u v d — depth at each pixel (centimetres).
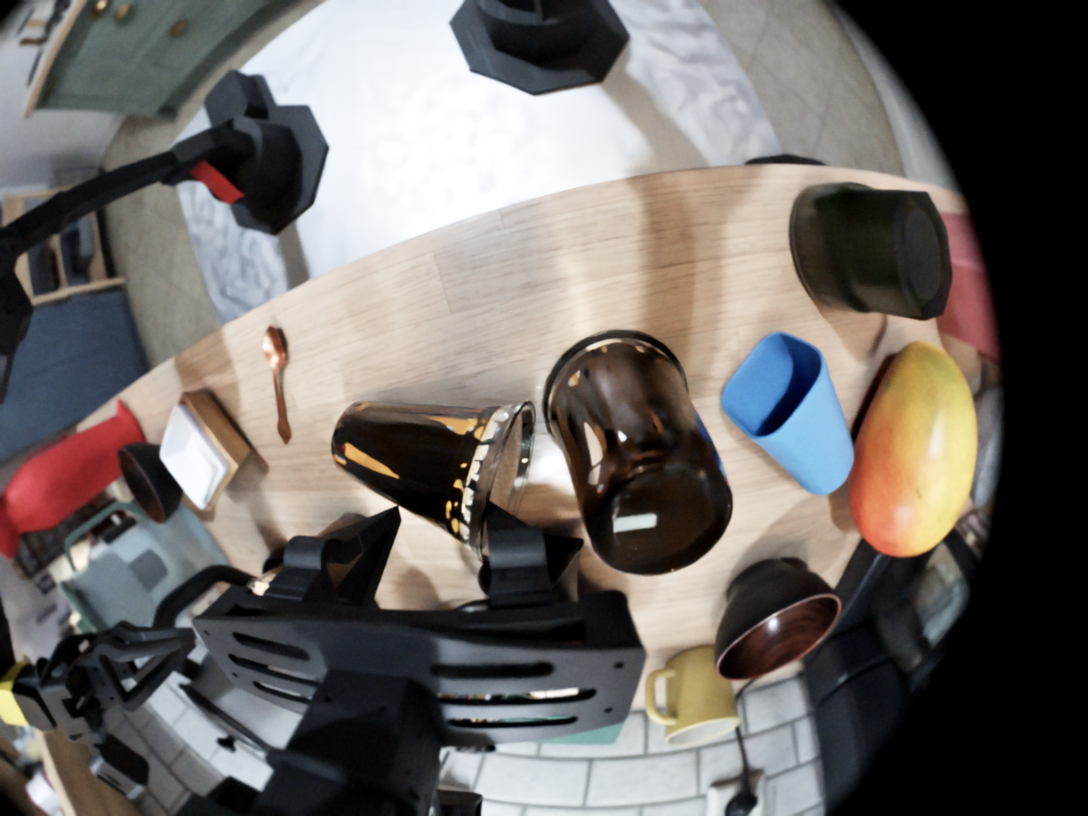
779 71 35.6
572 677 6.6
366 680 7.6
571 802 22.3
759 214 12.3
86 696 10.1
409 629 7.3
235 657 9.8
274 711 22.6
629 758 25.2
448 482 16.6
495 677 7.1
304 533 36.1
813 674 14.2
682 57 19.1
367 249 41.8
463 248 19.7
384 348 24.0
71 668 10.0
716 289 15.2
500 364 21.7
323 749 5.4
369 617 9.5
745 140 20.8
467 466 16.0
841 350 12.2
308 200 40.6
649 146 26.2
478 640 7.0
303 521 35.2
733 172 12.1
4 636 8.6
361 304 23.3
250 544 42.4
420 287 21.5
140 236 150.9
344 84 33.2
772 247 12.7
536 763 29.6
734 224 13.3
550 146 30.1
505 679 7.0
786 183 10.6
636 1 17.0
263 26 82.2
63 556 378.2
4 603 225.2
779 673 21.8
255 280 49.4
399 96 32.3
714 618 22.7
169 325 165.9
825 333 12.6
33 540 326.6
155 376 36.5
